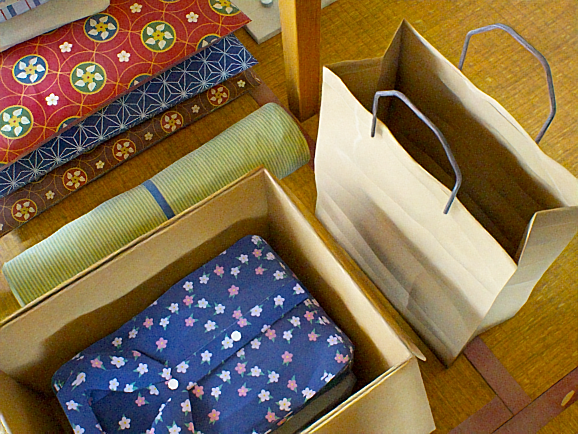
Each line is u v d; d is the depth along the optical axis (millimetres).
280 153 931
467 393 867
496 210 791
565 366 879
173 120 999
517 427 848
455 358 869
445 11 1122
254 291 745
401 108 831
